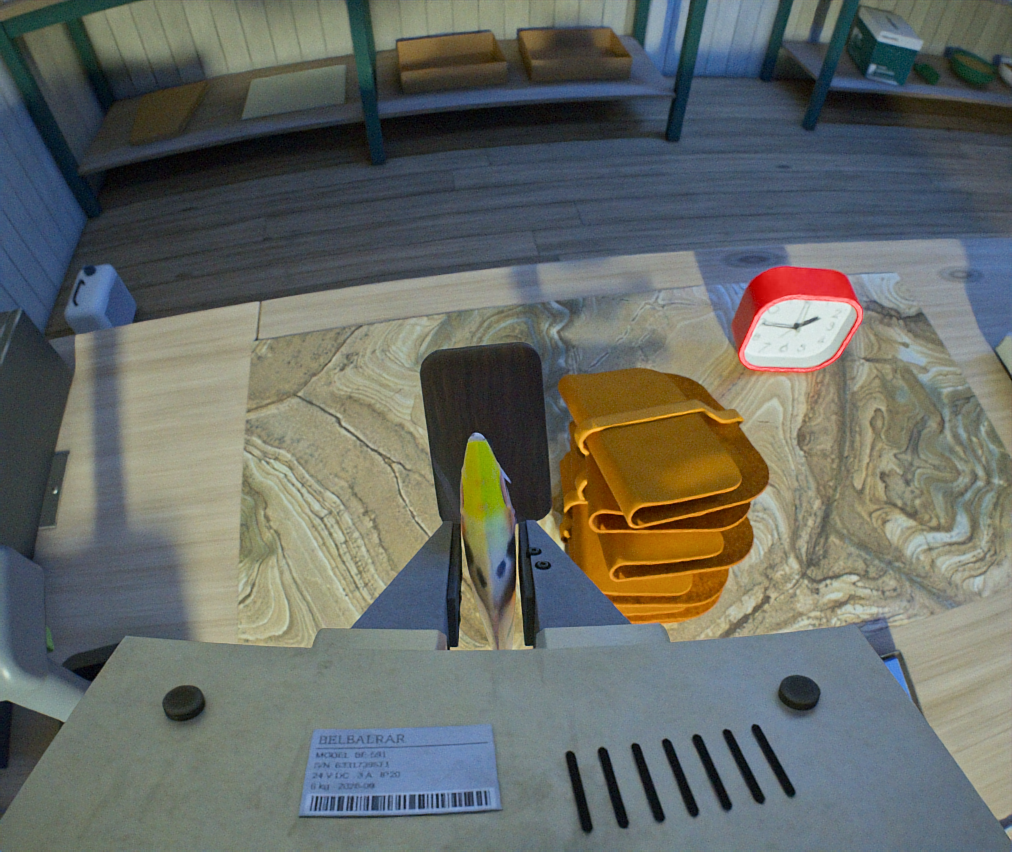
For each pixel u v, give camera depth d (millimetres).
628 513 362
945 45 2668
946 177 2398
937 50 2692
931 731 72
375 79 2508
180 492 532
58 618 463
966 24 2554
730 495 384
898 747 70
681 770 71
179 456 553
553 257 2015
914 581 484
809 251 710
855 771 68
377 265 1997
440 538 152
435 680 87
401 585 132
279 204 2189
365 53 1913
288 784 68
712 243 2069
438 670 89
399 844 62
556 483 539
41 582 311
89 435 565
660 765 72
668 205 2178
